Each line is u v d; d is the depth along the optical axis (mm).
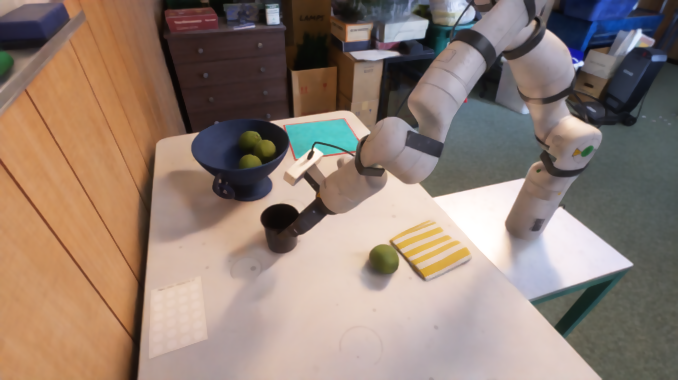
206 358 588
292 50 2956
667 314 1482
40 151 461
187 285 704
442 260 747
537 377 573
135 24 1391
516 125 2883
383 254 706
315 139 1189
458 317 658
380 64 2358
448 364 587
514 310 673
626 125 2895
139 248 795
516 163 2416
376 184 513
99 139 693
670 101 3350
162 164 1055
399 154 442
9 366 323
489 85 3607
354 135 1216
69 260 473
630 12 3280
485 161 2429
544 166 791
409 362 589
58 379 392
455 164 2392
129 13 1314
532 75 584
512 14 443
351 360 590
